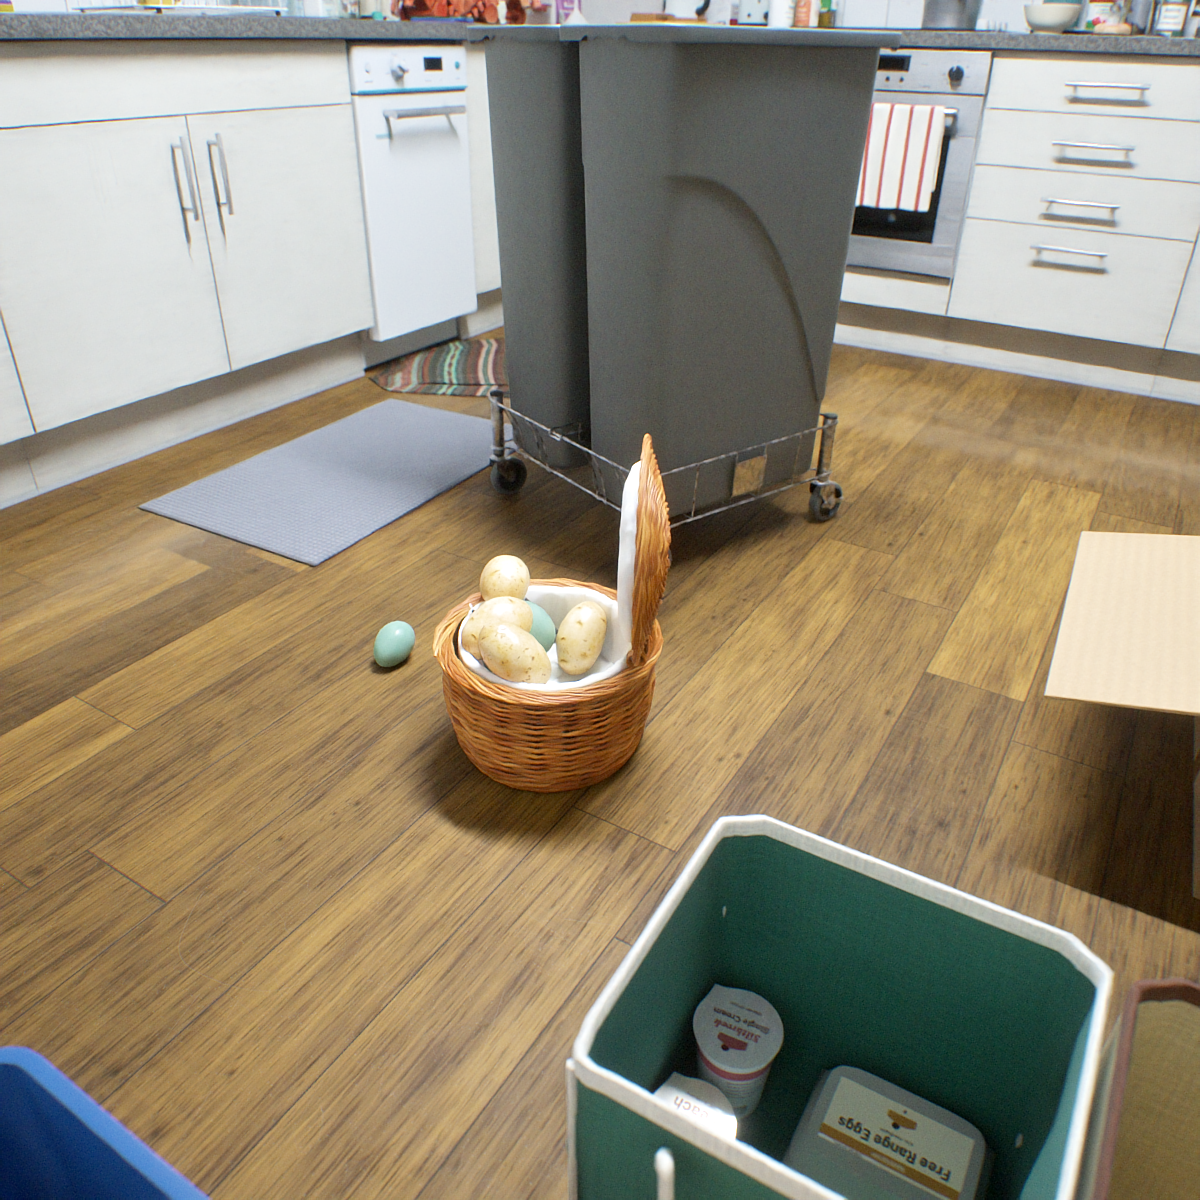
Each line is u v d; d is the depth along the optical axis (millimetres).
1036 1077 743
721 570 1765
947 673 1486
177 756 1292
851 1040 841
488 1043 928
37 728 1338
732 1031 829
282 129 2212
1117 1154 735
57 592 1667
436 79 2559
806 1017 858
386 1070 901
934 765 1296
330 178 2373
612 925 1055
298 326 2420
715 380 1595
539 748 1179
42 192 1793
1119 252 2531
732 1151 545
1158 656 1110
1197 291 2474
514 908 1074
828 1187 766
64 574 1723
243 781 1251
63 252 1860
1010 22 2892
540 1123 859
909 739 1344
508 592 1251
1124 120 2396
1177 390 2656
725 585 1717
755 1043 819
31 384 1880
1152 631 1161
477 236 2914
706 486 1698
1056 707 1412
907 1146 769
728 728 1361
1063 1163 553
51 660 1485
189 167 1993
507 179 1669
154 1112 860
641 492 1049
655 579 1100
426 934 1041
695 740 1337
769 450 1758
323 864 1127
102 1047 915
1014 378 2815
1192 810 1222
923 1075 812
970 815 1212
